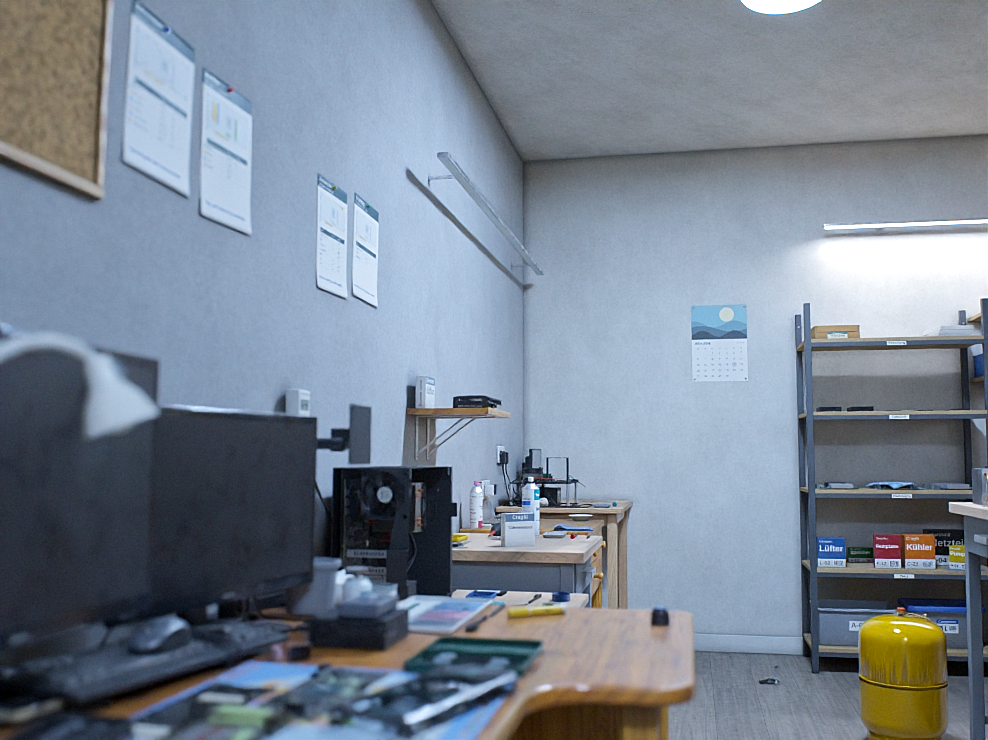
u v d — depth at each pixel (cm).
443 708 103.3
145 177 160.5
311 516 170.7
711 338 506.8
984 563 467.9
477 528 371.2
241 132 195.8
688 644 148.7
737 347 503.4
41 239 134.0
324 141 241.4
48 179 135.6
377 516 226.4
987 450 434.7
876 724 321.3
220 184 186.7
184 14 173.6
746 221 508.5
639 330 515.5
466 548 303.3
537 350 526.6
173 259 169.1
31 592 97.3
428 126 339.9
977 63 396.9
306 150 229.8
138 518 119.3
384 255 288.1
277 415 161.5
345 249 255.0
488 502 401.0
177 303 170.3
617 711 178.9
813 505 447.5
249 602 176.0
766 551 490.9
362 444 188.0
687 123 474.4
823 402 491.6
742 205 509.7
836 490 445.9
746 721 360.6
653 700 121.1
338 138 251.2
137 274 157.8
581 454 516.2
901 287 488.4
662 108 454.0
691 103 447.2
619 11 354.1
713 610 493.9
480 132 426.5
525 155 526.8
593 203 527.4
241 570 151.0
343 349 252.6
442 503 261.9
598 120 471.0
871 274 492.2
